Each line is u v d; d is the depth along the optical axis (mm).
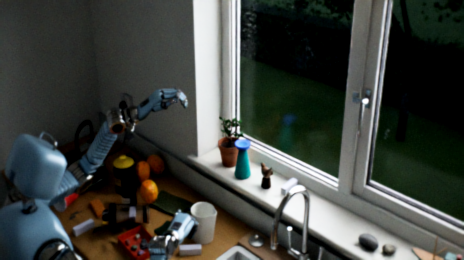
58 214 2121
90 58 2689
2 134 2427
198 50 2059
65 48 2562
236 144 2031
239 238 1974
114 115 1764
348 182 1836
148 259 1867
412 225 1684
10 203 1569
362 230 1761
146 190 2088
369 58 1650
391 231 1750
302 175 2003
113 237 1983
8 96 2400
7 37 2323
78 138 2764
